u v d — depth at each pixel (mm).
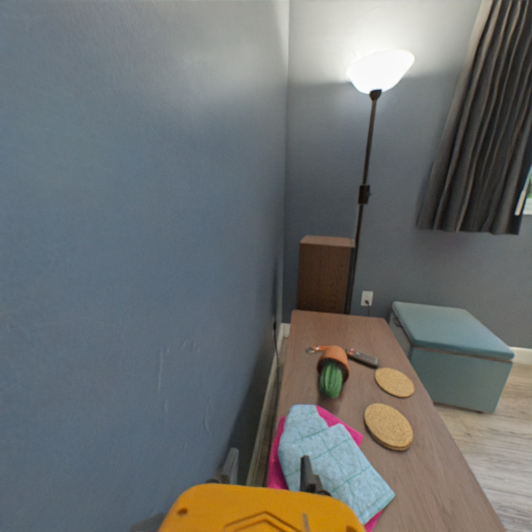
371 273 1563
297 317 971
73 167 163
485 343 1117
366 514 364
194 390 370
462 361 1121
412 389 614
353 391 614
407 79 1223
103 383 198
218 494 121
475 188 1226
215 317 441
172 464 316
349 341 818
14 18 127
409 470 441
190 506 113
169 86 264
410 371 683
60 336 160
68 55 155
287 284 1698
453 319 1313
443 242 1426
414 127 1279
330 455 417
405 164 1339
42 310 148
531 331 1489
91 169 176
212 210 400
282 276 1675
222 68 408
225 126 437
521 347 1530
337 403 579
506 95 1094
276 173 1108
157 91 244
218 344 465
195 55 316
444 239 1420
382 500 390
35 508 151
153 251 252
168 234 278
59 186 154
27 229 138
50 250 151
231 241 509
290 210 1535
